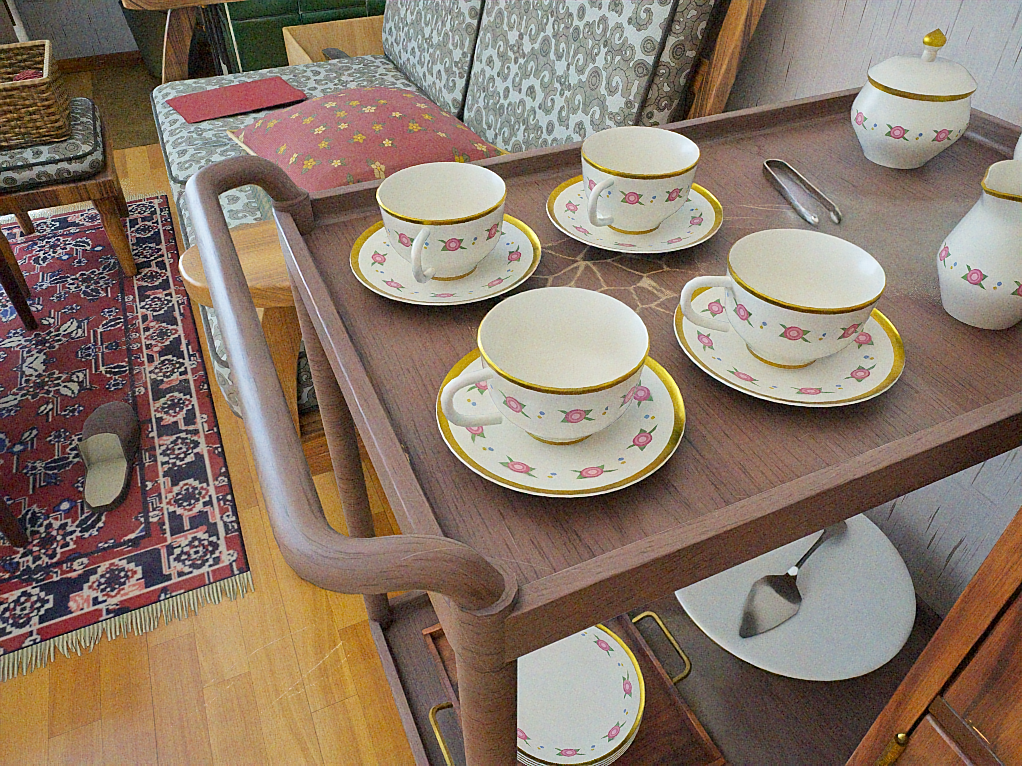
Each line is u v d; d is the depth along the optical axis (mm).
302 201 586
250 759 982
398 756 984
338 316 480
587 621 346
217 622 1135
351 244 591
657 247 558
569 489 375
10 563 1211
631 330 408
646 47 982
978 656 388
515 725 393
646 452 397
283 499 303
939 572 1030
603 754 822
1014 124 713
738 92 1134
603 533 375
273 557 1225
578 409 367
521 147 1268
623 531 376
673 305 526
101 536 1252
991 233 465
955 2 794
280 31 2422
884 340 468
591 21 1070
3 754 988
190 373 1574
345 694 1049
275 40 2434
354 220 621
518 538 373
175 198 1408
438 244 496
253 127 1141
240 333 388
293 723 1018
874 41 896
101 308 1757
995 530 928
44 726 1016
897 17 860
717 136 738
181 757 985
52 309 1755
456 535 374
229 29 2364
